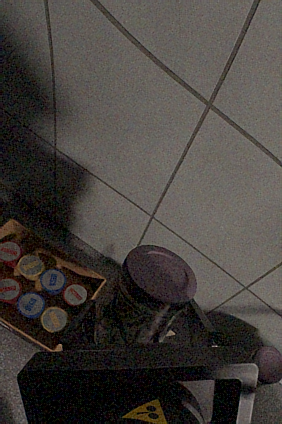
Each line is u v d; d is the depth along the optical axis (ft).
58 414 0.415
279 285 1.045
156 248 0.636
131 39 0.615
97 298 1.409
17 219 1.367
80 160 1.007
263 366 1.186
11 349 1.179
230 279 1.159
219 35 0.538
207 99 0.641
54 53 0.727
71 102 0.820
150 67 0.641
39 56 0.754
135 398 0.355
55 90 0.813
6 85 0.886
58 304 1.310
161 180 0.917
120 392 0.362
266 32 0.505
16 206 1.386
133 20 0.588
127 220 1.170
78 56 0.702
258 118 0.623
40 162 1.119
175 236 1.112
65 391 0.403
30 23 0.702
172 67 0.620
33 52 0.754
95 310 0.667
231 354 0.394
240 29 0.518
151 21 0.574
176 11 0.544
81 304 1.261
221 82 0.598
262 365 1.185
